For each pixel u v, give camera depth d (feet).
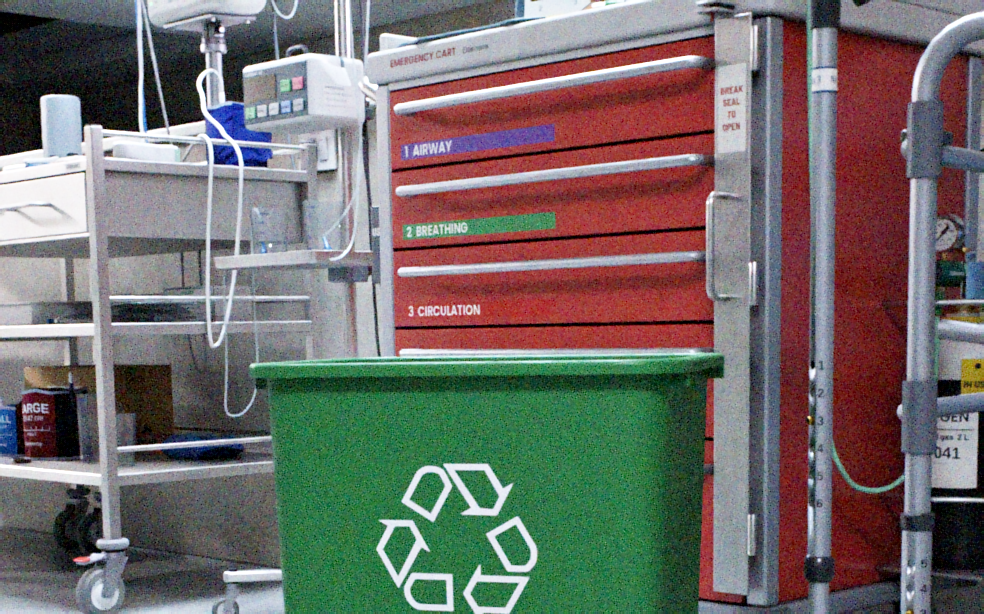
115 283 13.200
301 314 11.535
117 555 9.992
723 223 6.383
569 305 7.082
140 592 11.035
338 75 9.047
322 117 9.002
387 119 7.798
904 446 5.242
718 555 6.572
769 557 6.503
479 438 4.620
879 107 6.819
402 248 7.846
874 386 6.972
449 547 4.705
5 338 12.816
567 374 4.460
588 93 6.879
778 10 6.198
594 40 6.797
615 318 6.904
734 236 6.352
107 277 9.815
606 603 4.592
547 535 4.610
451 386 4.618
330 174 11.150
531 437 4.573
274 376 4.729
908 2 6.814
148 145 10.088
